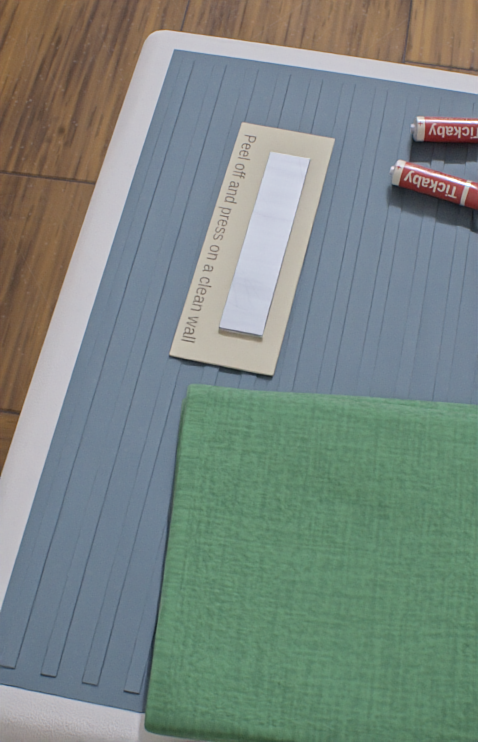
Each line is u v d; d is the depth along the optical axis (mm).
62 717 456
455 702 444
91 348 533
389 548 478
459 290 547
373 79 609
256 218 562
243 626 462
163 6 960
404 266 554
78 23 950
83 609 476
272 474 489
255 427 498
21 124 900
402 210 569
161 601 465
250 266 549
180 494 485
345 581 472
